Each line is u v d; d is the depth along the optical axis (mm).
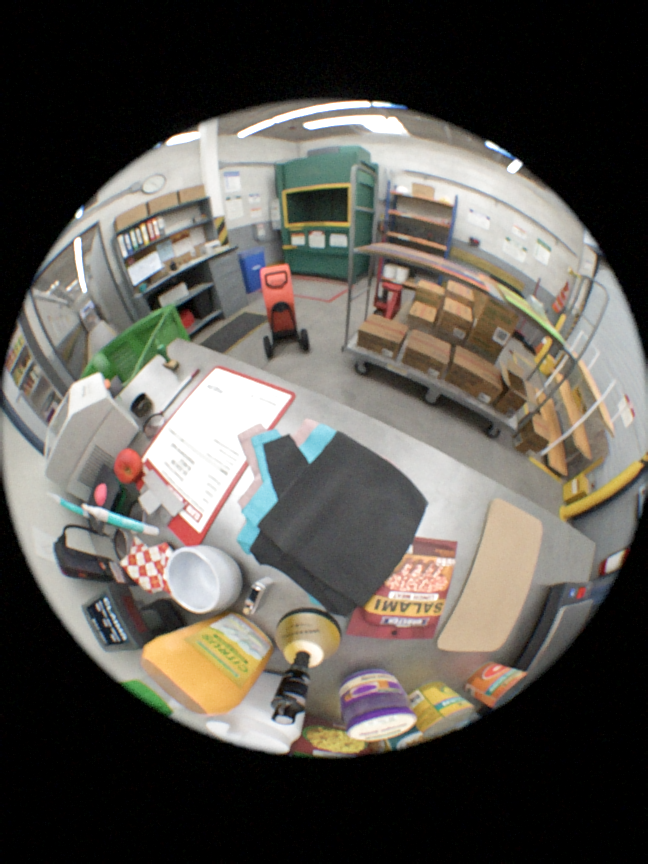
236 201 1515
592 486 575
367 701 60
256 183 1435
